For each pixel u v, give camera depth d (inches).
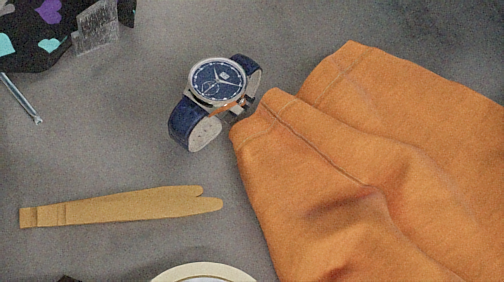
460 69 21.77
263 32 21.71
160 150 18.60
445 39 22.51
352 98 19.52
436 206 17.60
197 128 19.04
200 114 17.02
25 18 19.73
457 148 19.62
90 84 19.66
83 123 18.83
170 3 21.99
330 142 18.01
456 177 18.97
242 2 22.41
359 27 22.37
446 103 20.49
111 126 18.88
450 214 17.64
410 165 17.63
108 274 16.33
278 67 20.91
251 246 17.21
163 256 16.77
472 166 19.27
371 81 20.77
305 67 21.04
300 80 20.70
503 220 17.95
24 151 18.07
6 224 16.78
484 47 22.50
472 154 19.54
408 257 15.26
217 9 22.08
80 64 20.05
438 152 19.41
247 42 21.37
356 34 22.16
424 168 17.86
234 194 18.05
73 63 20.04
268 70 20.78
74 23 20.38
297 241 16.02
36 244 16.56
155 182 17.99
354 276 15.56
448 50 22.22
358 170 18.07
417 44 22.22
